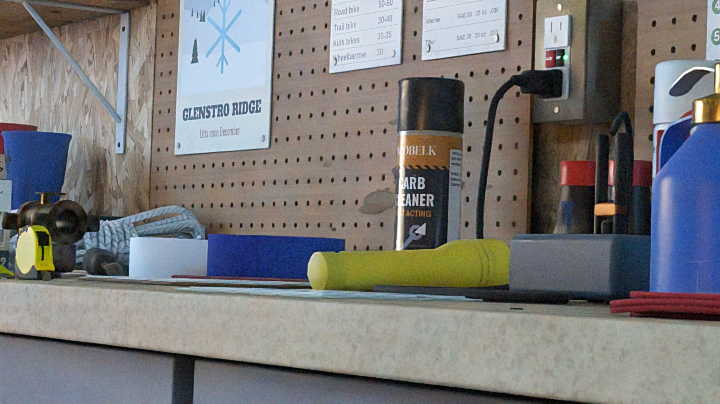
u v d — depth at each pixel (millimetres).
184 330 1034
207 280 1427
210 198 2250
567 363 750
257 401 1023
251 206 2163
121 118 2495
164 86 2371
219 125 2234
